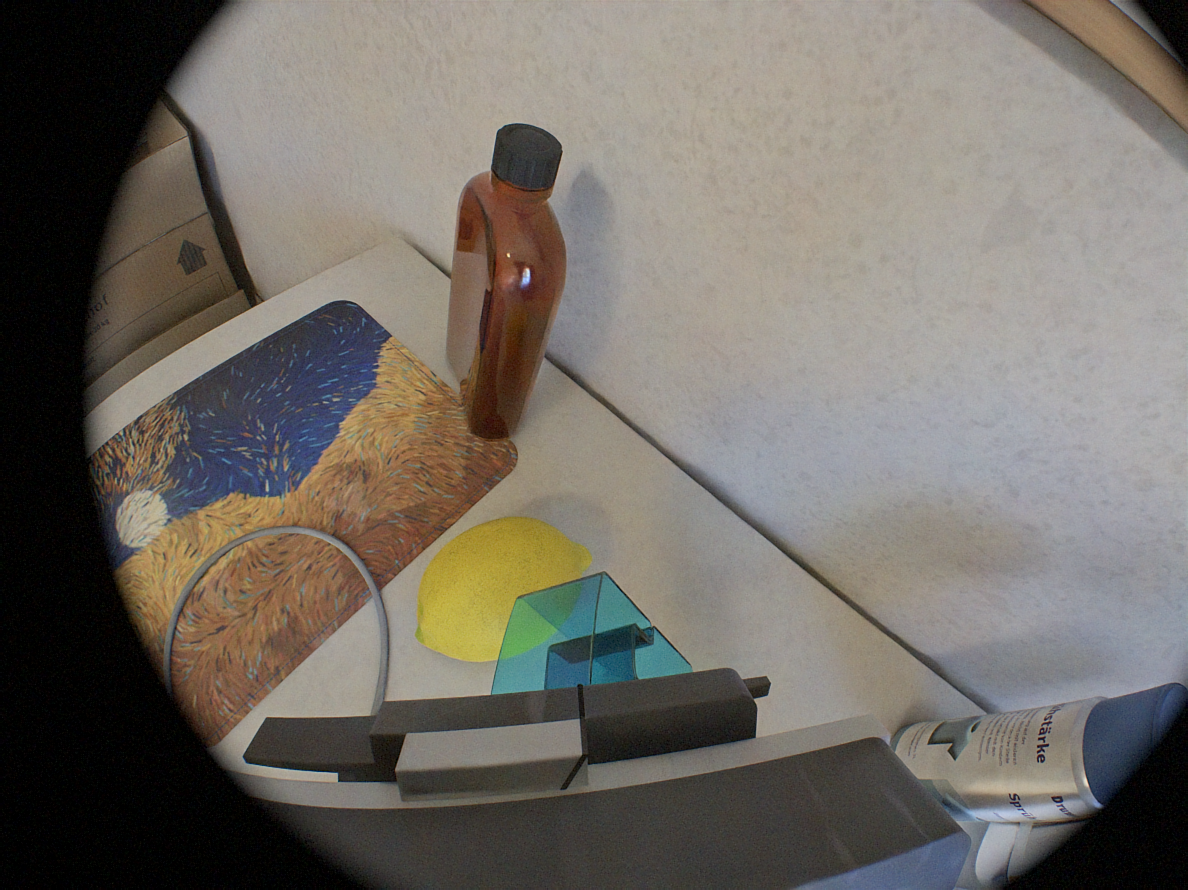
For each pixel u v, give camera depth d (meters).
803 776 0.061
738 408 0.362
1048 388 0.233
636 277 0.343
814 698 0.345
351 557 0.295
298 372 0.350
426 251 0.475
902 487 0.320
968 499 0.296
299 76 0.430
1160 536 0.237
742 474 0.403
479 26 0.292
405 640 0.286
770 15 0.208
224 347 0.341
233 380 0.330
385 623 0.284
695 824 0.053
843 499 0.356
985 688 0.389
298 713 0.246
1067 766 0.213
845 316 0.274
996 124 0.186
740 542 0.395
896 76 0.196
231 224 0.803
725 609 0.361
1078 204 0.185
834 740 0.067
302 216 0.599
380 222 0.494
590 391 0.456
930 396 0.273
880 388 0.287
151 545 0.257
